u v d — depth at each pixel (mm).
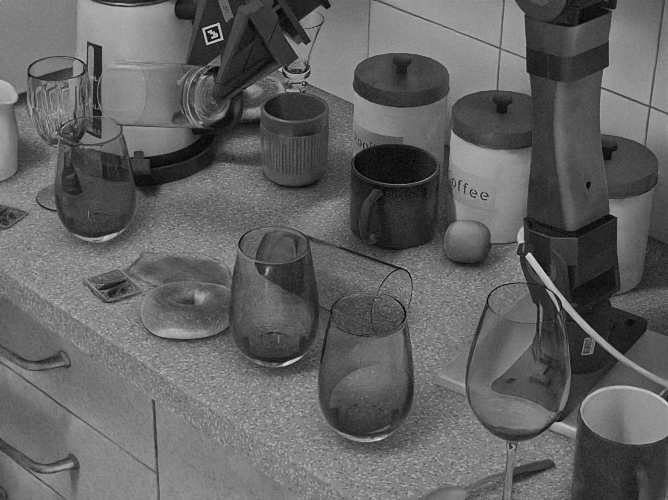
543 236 1414
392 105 1727
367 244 1704
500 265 1673
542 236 1415
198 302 1585
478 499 1349
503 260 1681
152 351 1527
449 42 1835
